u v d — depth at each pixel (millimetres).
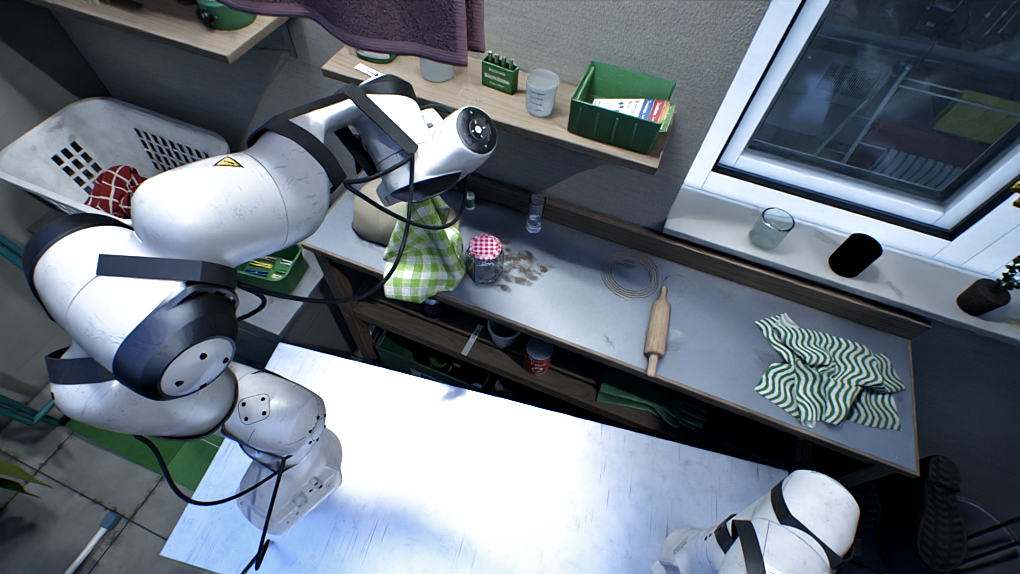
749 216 1156
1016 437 1265
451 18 399
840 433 976
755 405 1002
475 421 1091
